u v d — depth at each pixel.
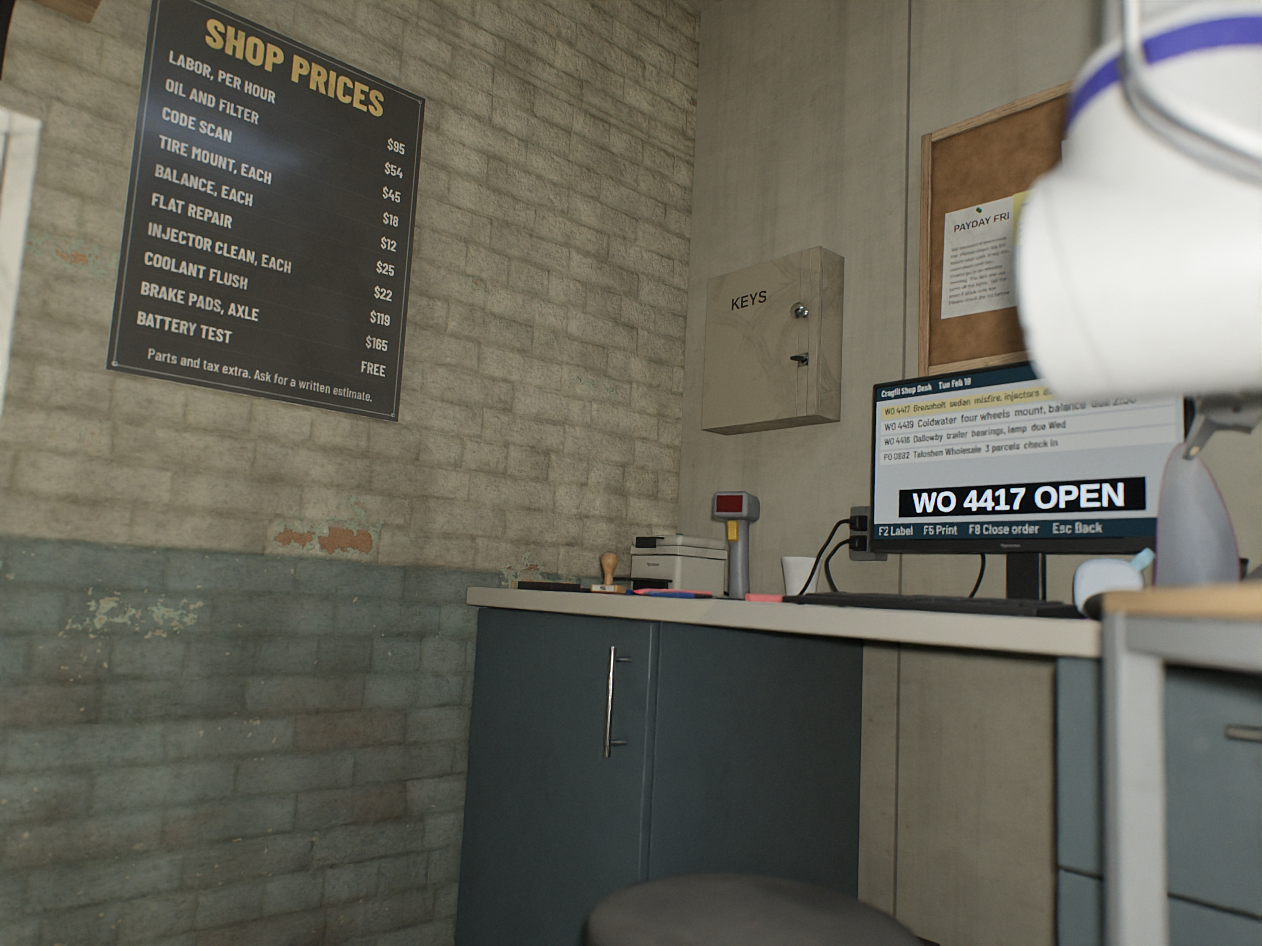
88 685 1.374
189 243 1.500
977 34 1.776
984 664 1.614
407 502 1.748
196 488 1.492
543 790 1.567
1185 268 0.504
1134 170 0.533
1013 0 1.727
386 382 1.725
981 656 1.620
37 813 1.322
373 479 1.706
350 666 1.654
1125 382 0.562
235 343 1.541
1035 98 1.645
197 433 1.500
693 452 2.221
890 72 1.920
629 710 1.431
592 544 2.054
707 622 1.290
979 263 1.696
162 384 1.470
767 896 0.923
